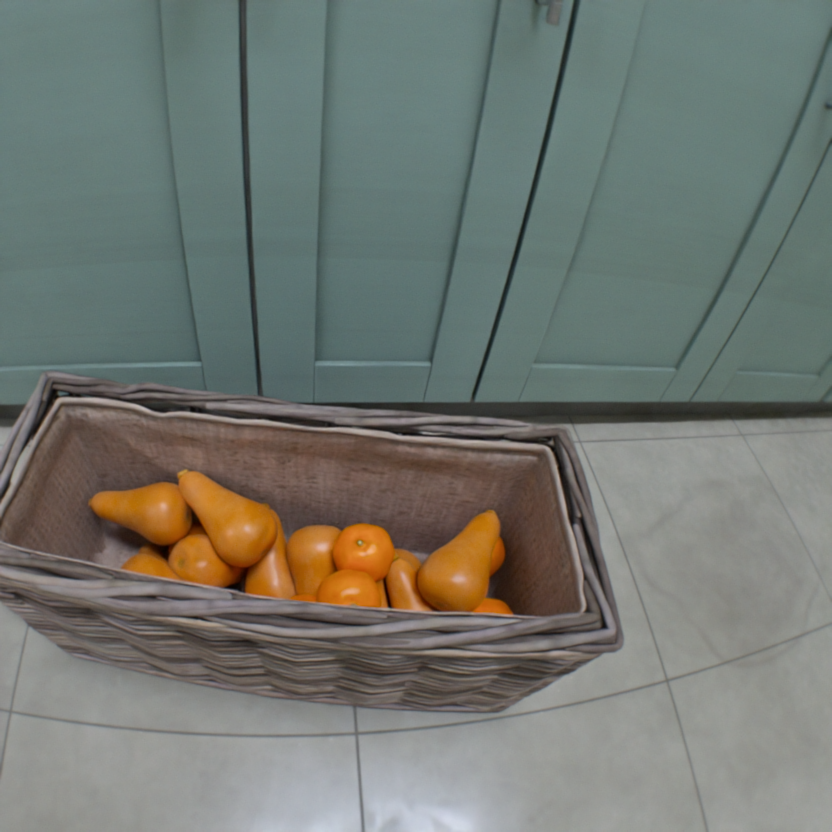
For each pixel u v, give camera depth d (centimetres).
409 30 38.2
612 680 52.0
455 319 61.9
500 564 52.0
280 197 49.3
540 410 81.2
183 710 48.6
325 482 53.5
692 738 45.8
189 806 41.3
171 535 50.3
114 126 42.5
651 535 66.5
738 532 66.6
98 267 54.0
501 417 81.6
